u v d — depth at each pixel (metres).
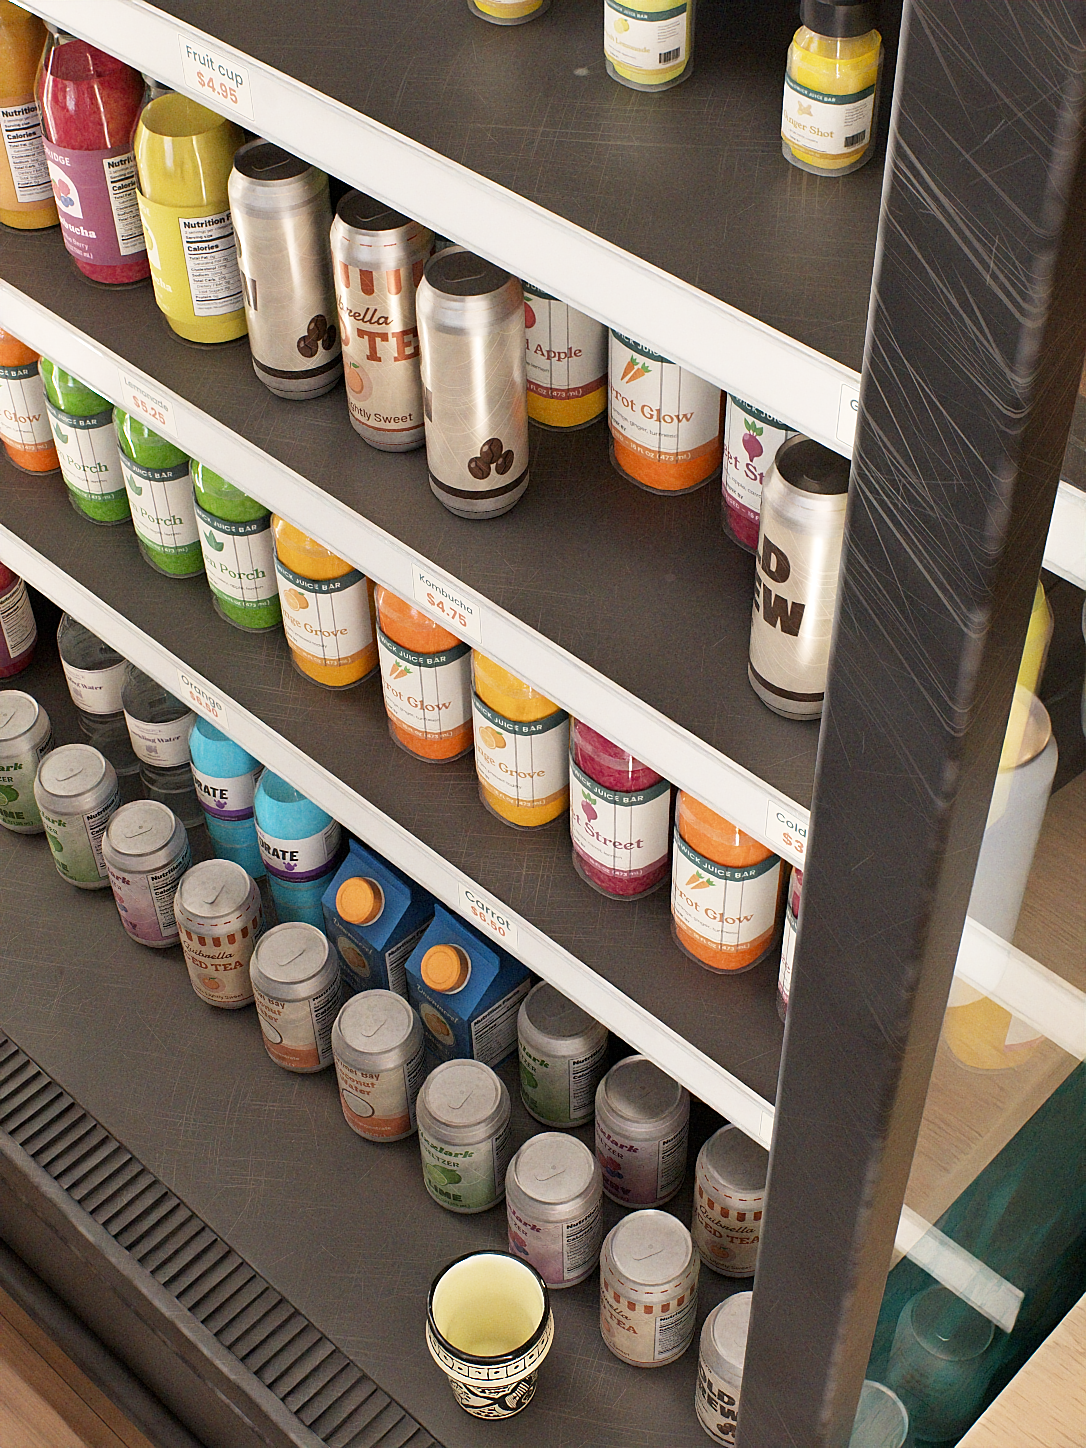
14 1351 1.833
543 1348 1.348
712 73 1.011
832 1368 0.717
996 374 0.405
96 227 1.323
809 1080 0.614
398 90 1.006
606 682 1.110
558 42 1.033
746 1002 1.305
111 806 1.662
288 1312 1.464
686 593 1.160
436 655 1.363
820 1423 0.751
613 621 1.146
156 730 1.672
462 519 1.205
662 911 1.355
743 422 1.117
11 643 1.856
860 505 0.455
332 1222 1.513
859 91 0.916
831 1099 0.611
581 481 1.225
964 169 0.382
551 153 0.965
